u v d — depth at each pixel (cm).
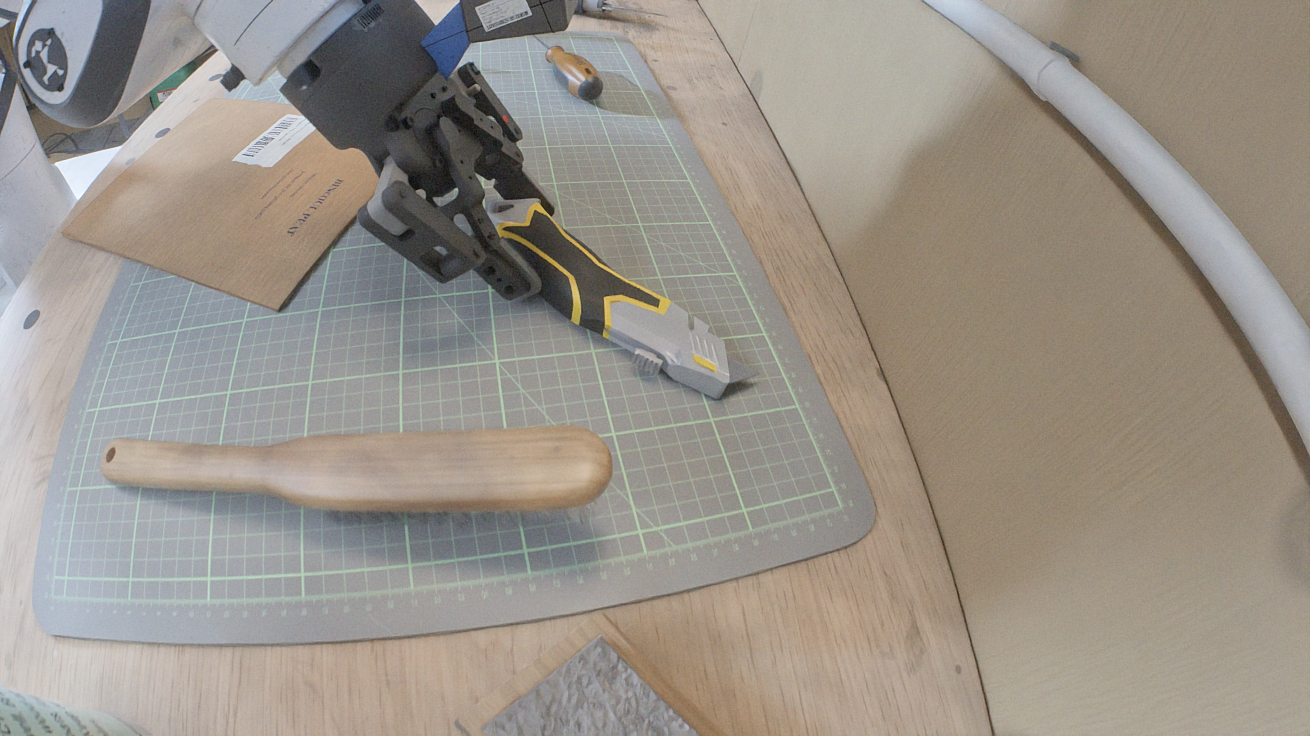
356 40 17.4
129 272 25.0
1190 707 11.0
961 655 22.6
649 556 23.0
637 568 22.6
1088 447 18.1
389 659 18.2
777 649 21.7
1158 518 14.4
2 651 10.2
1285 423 9.6
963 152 25.1
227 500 19.6
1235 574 10.7
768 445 27.6
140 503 17.9
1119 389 16.7
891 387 32.4
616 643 18.8
